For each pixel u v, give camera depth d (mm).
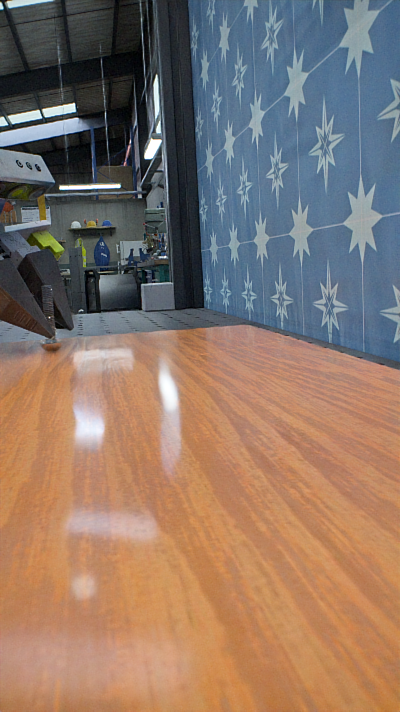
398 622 92
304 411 225
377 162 330
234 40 587
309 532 124
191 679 82
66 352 433
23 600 104
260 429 203
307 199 434
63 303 451
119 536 127
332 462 166
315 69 402
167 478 161
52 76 14460
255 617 95
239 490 149
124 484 158
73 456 185
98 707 78
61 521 137
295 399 245
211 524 131
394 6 301
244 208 599
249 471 163
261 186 539
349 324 382
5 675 85
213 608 99
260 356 364
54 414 242
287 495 145
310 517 131
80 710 77
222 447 186
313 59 404
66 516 139
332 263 400
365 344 362
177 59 800
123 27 13517
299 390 262
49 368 363
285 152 472
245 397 254
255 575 108
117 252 13799
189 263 836
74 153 24145
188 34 790
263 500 142
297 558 114
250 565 112
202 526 130
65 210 13596
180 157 816
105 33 13625
